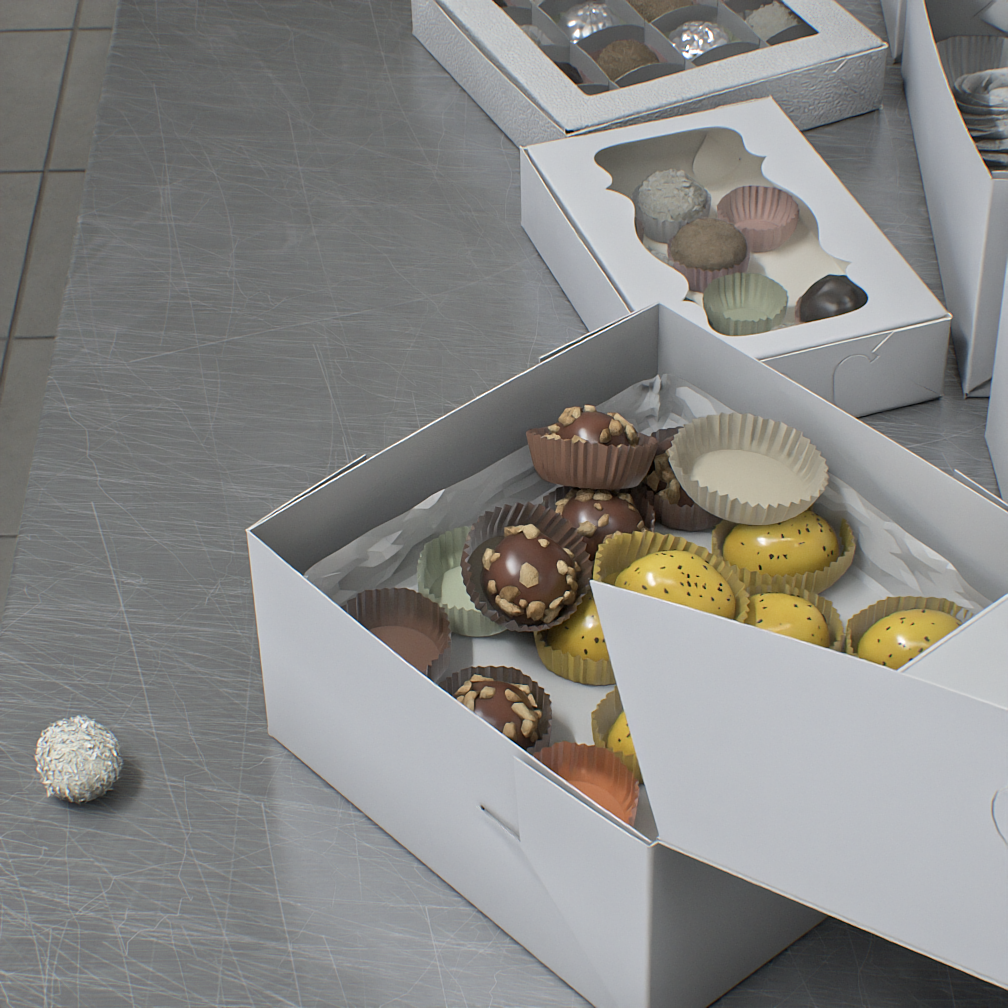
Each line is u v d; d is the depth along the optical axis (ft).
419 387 3.579
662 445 3.101
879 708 2.157
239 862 2.932
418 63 4.219
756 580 3.005
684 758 2.414
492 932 2.849
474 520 3.090
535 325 3.681
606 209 3.644
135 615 3.242
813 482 3.032
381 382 3.589
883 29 4.275
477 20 4.085
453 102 4.129
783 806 2.327
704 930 2.670
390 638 2.986
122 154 4.031
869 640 2.926
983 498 2.895
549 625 2.899
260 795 3.009
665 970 2.658
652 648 2.371
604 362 3.169
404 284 3.761
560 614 2.940
